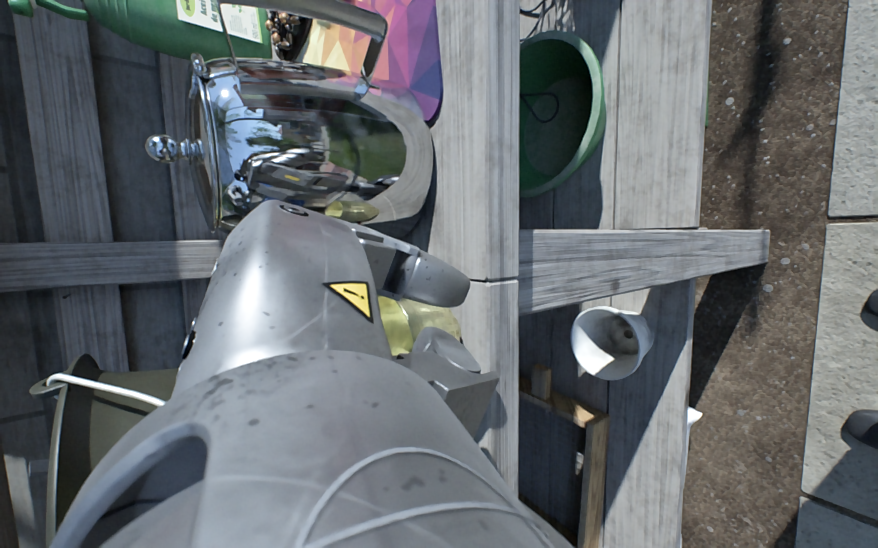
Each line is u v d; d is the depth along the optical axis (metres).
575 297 0.338
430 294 0.170
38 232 0.595
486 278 0.235
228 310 0.067
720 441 0.877
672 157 0.618
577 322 0.681
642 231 0.412
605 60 0.694
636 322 0.630
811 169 0.716
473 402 0.119
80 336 0.610
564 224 0.795
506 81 0.230
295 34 0.448
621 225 0.697
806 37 0.706
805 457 0.756
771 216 0.769
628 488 0.730
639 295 0.681
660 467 0.677
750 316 0.811
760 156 0.775
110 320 0.631
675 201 0.620
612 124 0.694
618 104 0.691
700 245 0.525
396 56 0.289
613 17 0.675
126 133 0.651
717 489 0.890
